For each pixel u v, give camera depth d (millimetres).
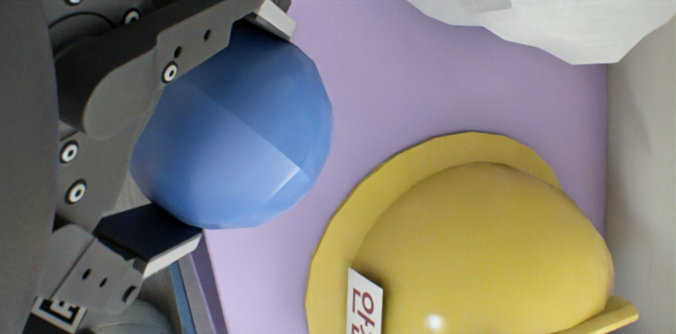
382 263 278
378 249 285
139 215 147
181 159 131
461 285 251
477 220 271
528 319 252
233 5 93
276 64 143
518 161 358
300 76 149
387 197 305
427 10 300
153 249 131
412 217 285
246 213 146
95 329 120
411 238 274
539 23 204
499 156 347
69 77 61
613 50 230
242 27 148
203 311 769
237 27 147
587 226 293
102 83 62
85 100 60
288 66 145
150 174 136
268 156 138
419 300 257
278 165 142
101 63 63
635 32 231
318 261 294
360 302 276
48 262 67
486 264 253
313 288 295
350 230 297
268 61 141
